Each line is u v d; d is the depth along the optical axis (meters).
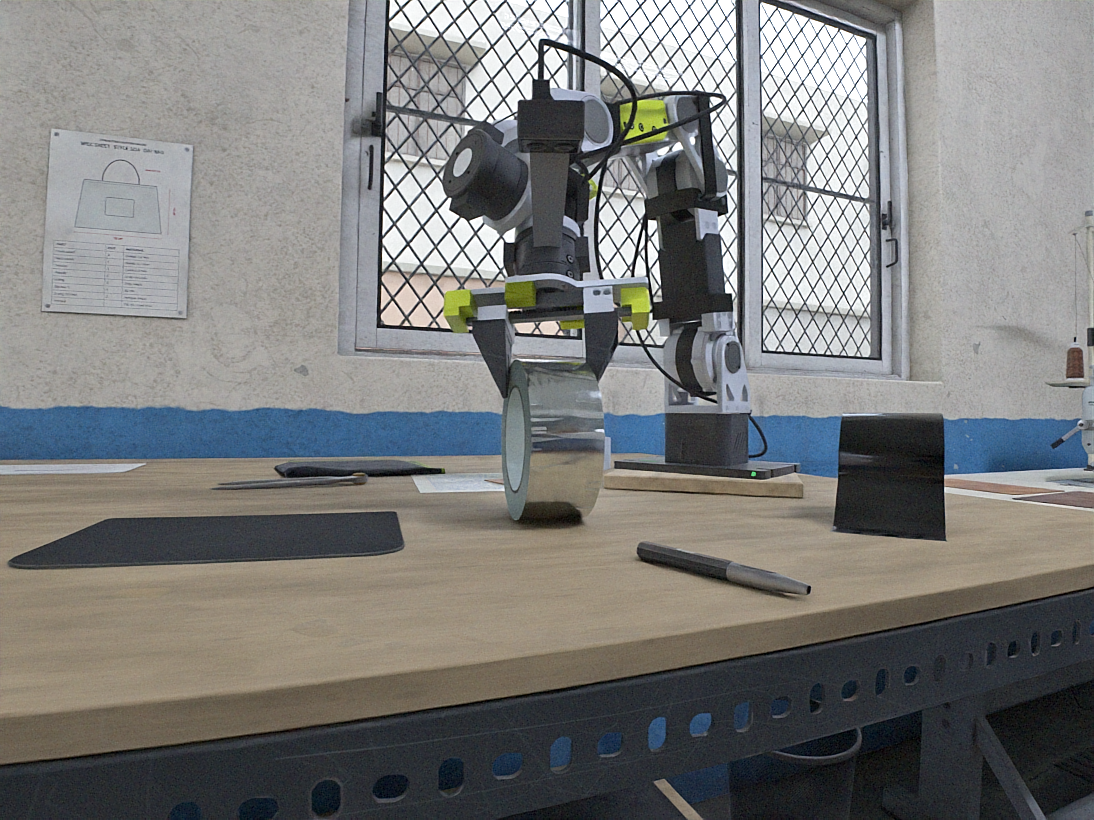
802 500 0.556
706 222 0.644
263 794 0.165
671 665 0.214
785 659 0.233
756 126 1.578
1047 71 1.848
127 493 0.537
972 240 1.690
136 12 0.950
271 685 0.167
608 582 0.279
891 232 1.758
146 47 0.956
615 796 0.880
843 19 1.701
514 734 0.192
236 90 1.006
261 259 1.021
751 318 1.566
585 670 0.202
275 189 1.029
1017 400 1.761
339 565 0.302
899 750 1.542
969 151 1.692
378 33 1.199
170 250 0.967
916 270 1.717
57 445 0.911
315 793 1.045
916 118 1.712
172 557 0.302
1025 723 1.659
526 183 0.468
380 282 1.203
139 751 0.155
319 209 1.056
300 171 1.044
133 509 0.452
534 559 0.322
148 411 0.958
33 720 0.146
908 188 1.740
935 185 1.658
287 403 1.036
